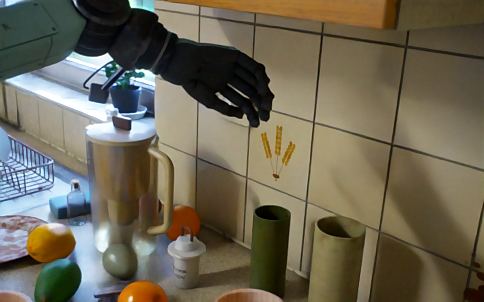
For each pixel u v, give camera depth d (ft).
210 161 3.774
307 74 3.031
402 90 2.648
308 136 3.118
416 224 2.745
